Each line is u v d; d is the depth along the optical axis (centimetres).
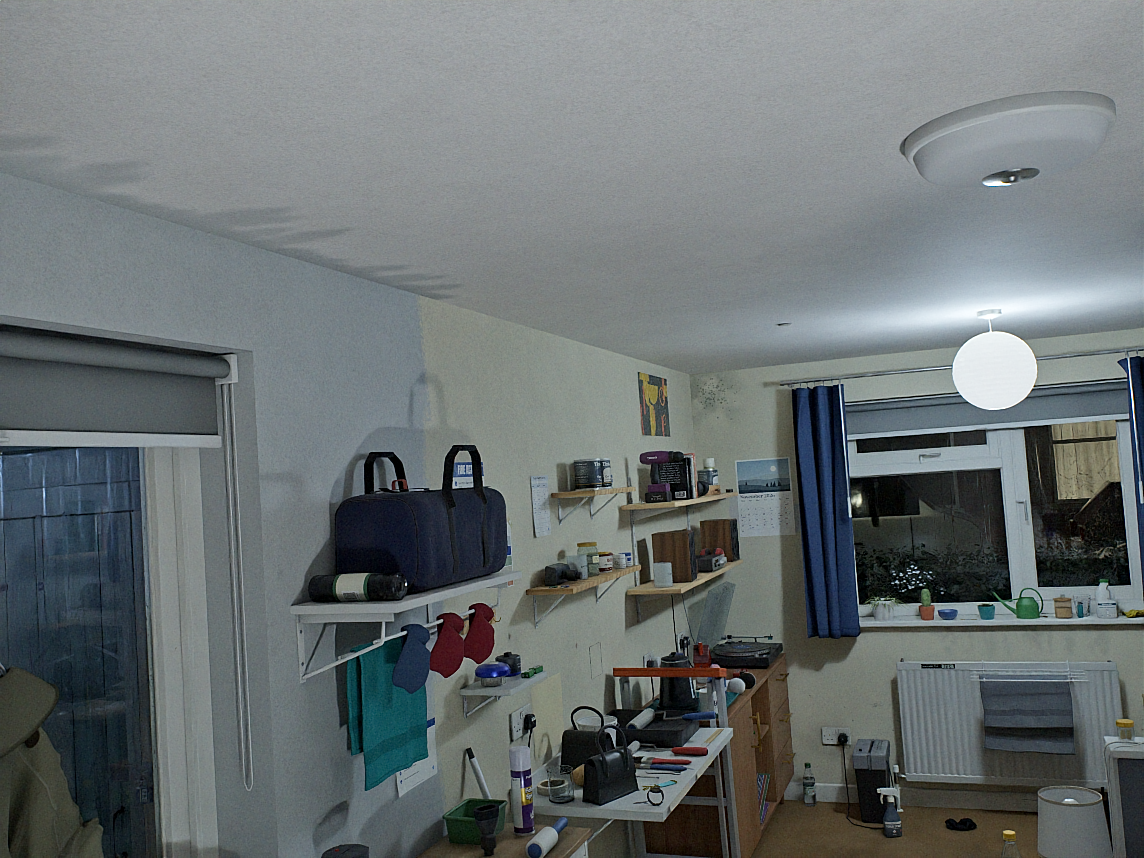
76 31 116.4
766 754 497.4
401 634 226.4
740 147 174.6
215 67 128.5
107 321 179.9
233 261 213.1
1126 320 457.6
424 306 289.2
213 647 218.2
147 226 190.8
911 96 155.5
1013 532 524.2
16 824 87.6
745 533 558.4
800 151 179.0
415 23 120.1
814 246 257.9
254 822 213.2
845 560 524.2
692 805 414.0
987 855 452.1
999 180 173.6
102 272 179.7
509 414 338.0
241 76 131.7
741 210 217.1
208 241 206.3
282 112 144.9
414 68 132.9
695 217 220.5
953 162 169.0
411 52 128.0
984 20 129.9
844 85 149.1
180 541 214.2
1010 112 158.5
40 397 173.8
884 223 237.9
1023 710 477.5
